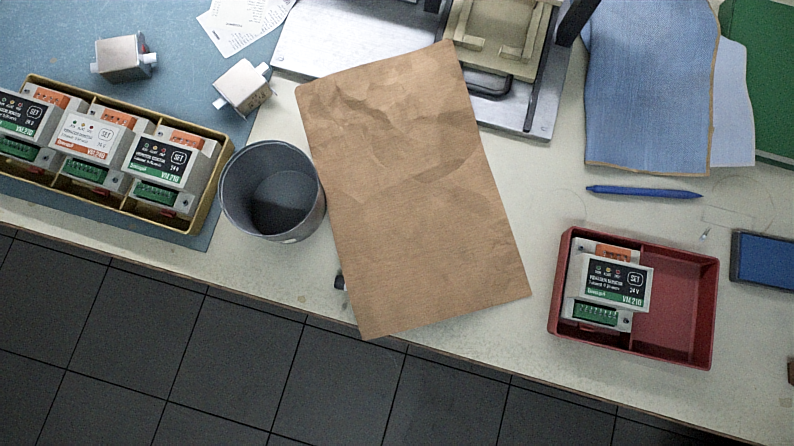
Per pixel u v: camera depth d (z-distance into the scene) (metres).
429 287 0.483
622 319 0.458
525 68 0.523
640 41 0.525
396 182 0.519
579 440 1.305
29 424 1.306
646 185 0.521
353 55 0.537
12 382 1.329
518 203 0.516
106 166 0.473
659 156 0.524
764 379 0.480
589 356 0.483
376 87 0.526
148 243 0.505
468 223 0.510
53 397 1.321
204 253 0.503
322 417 1.314
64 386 1.328
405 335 0.487
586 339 0.481
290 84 0.544
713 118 0.509
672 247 0.507
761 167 0.526
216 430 1.306
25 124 0.464
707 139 0.507
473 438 1.305
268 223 0.509
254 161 0.471
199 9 0.561
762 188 0.521
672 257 0.499
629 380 0.479
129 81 0.540
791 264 0.491
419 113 0.521
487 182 0.519
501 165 0.525
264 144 0.446
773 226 0.513
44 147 0.486
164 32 0.555
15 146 0.481
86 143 0.460
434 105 0.519
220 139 0.514
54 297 1.378
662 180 0.523
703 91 0.521
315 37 0.541
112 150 0.459
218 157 0.492
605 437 1.307
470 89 0.521
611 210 0.515
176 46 0.551
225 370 1.338
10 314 1.367
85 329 1.360
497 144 0.530
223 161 0.503
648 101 0.536
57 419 1.309
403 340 0.486
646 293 0.435
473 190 0.518
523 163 0.526
